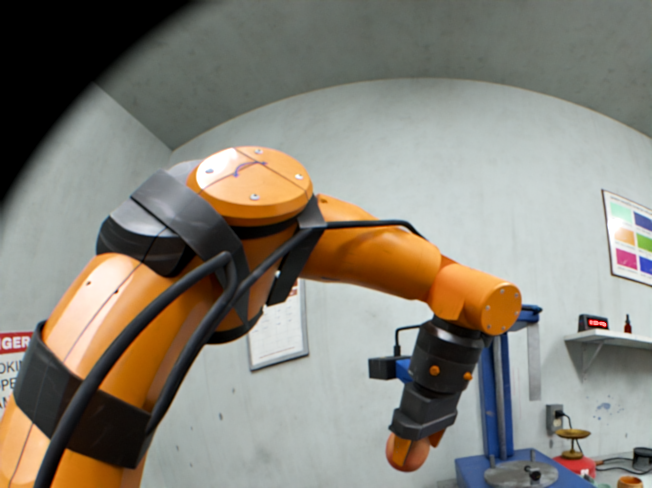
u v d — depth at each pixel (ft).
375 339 2.526
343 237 0.392
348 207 0.360
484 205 2.185
